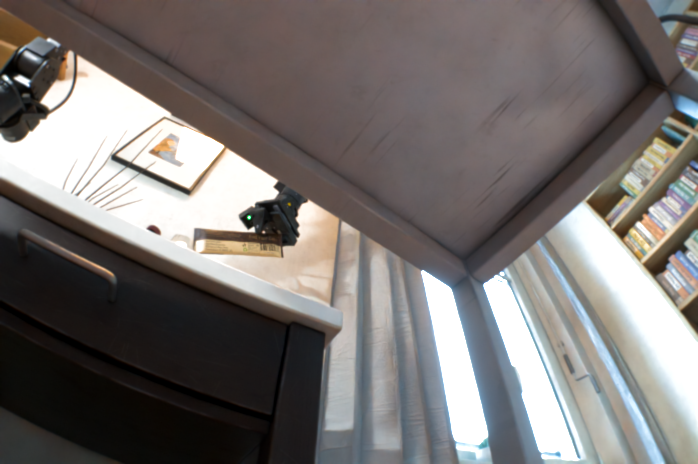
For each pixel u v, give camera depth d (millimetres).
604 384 1464
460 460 772
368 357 771
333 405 625
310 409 321
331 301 852
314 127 318
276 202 731
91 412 313
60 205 320
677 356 1170
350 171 343
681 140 1290
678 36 1419
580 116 297
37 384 291
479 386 286
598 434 1275
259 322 379
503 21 255
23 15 220
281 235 763
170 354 298
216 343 332
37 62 440
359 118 312
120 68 256
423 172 341
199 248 658
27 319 247
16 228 290
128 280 329
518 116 303
